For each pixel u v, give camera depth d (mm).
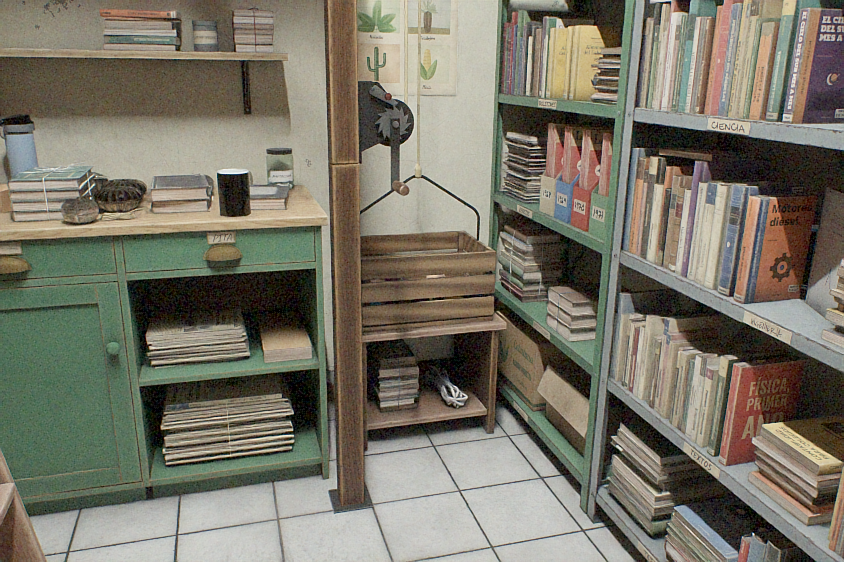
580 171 2072
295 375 2728
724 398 1515
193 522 2059
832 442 1378
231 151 2434
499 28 2493
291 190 2410
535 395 2506
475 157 2684
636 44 1697
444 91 2574
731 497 1779
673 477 1797
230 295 2567
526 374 2549
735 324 1920
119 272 1917
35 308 1893
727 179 1564
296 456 2257
